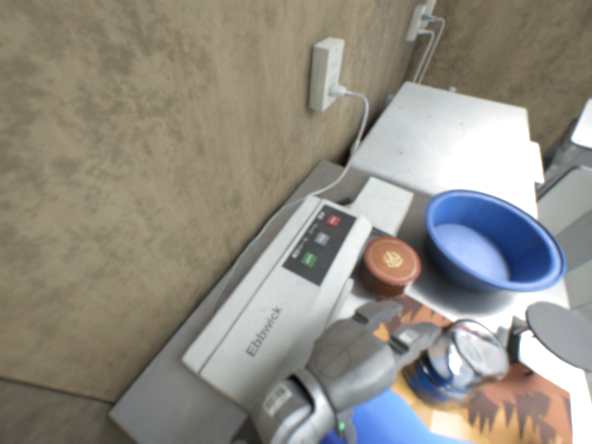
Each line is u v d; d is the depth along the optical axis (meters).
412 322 0.466
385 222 0.600
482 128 0.955
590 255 0.913
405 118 0.979
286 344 0.370
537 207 0.951
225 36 0.296
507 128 0.962
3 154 0.177
